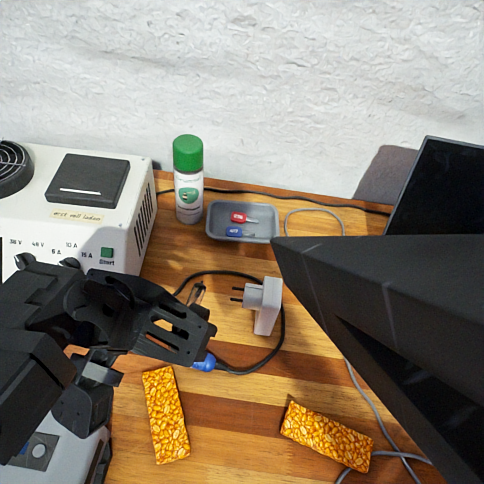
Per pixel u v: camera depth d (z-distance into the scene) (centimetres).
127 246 52.8
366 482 47.9
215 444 49.0
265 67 62.7
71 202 52.9
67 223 51.6
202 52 62.0
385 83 62.0
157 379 51.9
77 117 79.3
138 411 50.5
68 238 51.8
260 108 70.9
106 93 73.6
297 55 59.7
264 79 65.2
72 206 53.5
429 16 51.2
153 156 85.8
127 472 46.2
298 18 54.5
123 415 50.1
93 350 31.6
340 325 5.4
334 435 49.3
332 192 87.0
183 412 51.0
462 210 61.3
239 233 69.8
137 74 69.2
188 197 65.1
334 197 79.2
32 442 39.5
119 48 63.8
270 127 74.7
